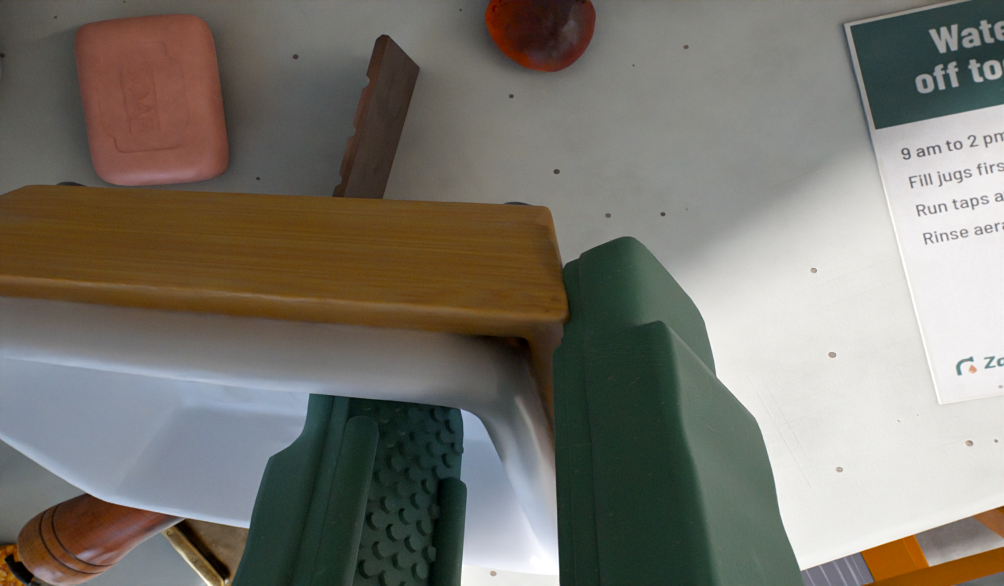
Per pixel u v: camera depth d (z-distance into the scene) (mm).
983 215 423
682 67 430
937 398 435
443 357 127
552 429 154
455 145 442
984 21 415
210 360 132
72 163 458
